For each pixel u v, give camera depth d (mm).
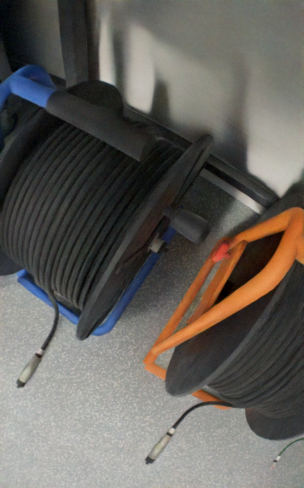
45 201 360
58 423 591
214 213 770
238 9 334
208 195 781
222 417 640
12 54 706
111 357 650
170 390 424
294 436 347
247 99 502
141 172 366
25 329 640
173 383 436
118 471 573
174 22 418
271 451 622
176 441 612
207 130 643
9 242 402
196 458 603
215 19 374
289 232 265
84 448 581
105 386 631
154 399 636
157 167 376
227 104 542
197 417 634
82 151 363
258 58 406
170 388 432
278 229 340
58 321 656
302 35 316
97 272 369
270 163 618
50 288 425
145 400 633
